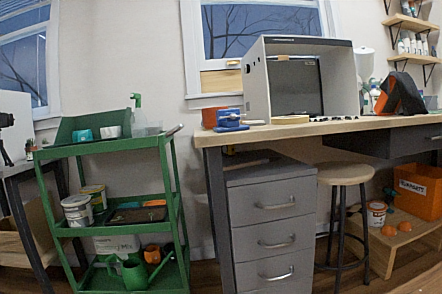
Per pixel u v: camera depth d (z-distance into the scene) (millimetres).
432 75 1396
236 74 1250
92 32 1078
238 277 699
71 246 1201
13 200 699
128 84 1145
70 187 1163
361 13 1267
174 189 1245
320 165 947
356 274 976
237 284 702
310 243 719
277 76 1095
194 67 1166
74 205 821
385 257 885
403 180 1096
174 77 1174
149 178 1220
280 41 784
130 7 1090
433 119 670
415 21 1162
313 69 1115
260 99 898
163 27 1131
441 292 663
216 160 639
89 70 1104
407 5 1204
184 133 1217
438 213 909
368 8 1270
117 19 1089
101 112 1076
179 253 860
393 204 1219
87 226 860
